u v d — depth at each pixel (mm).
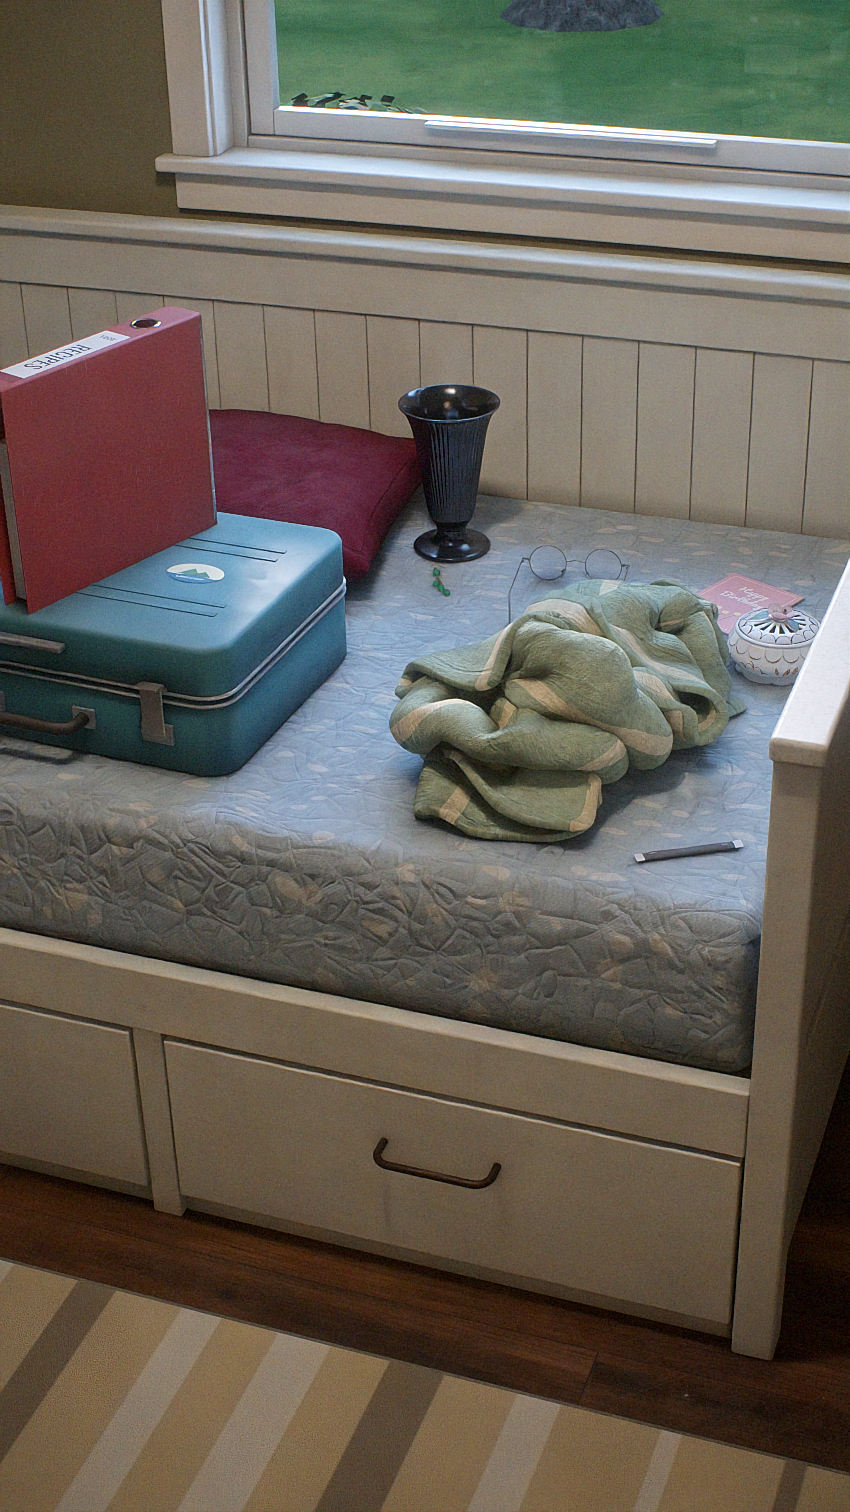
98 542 2333
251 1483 2113
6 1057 2424
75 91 2956
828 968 2280
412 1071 2220
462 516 2726
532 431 2887
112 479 2320
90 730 2313
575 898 2088
